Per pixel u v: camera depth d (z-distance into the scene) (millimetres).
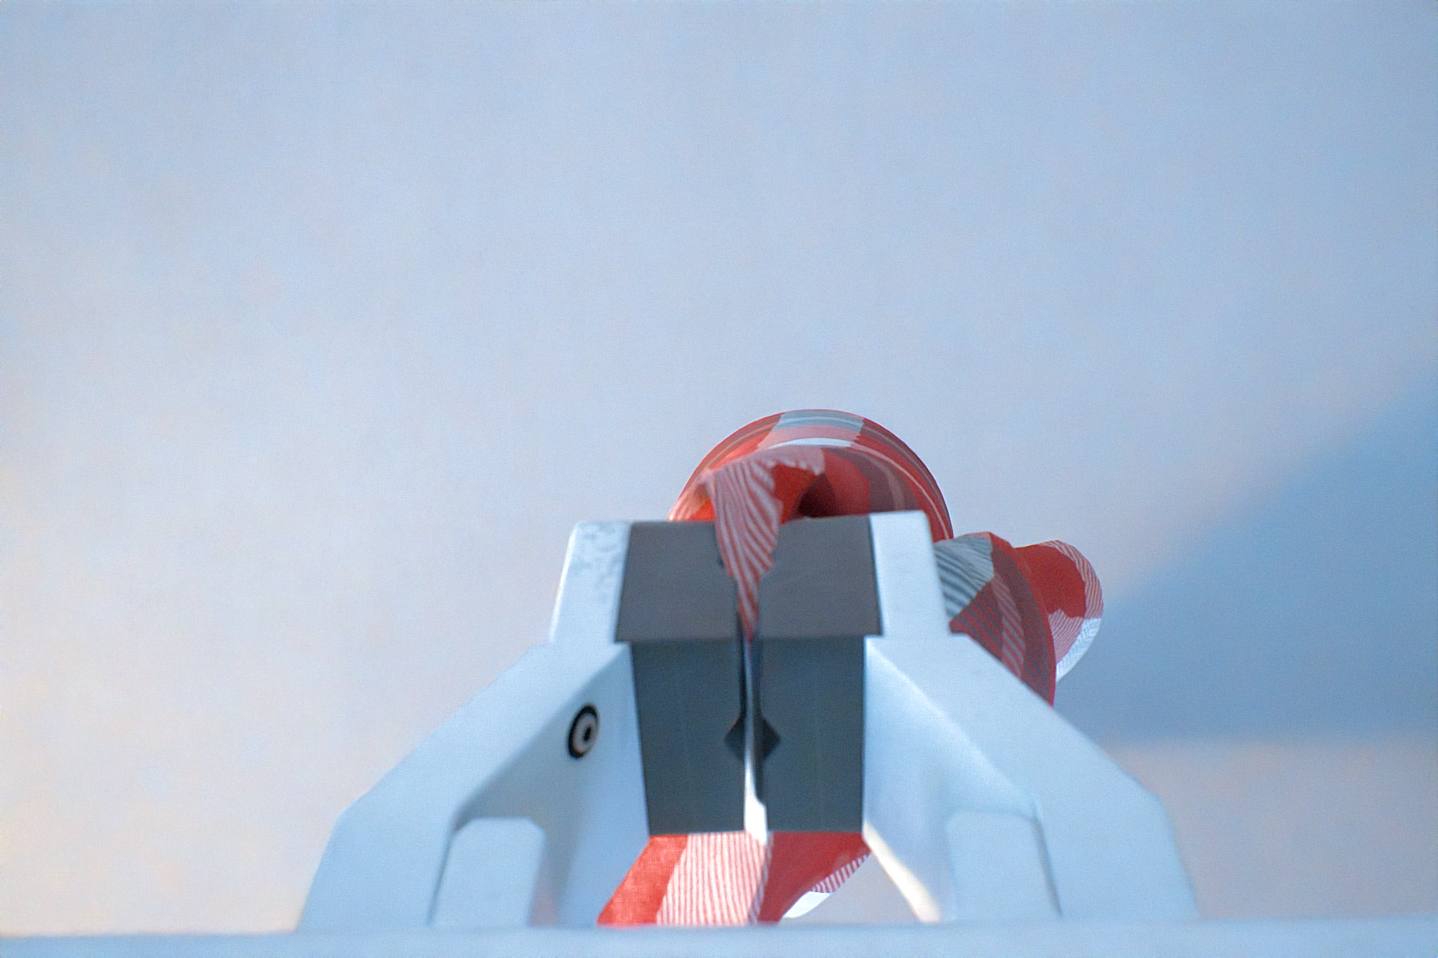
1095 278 353
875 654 89
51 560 371
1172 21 366
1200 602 331
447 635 352
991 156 364
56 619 367
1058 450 344
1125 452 341
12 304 391
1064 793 75
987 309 354
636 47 384
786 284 363
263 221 387
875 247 362
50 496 375
